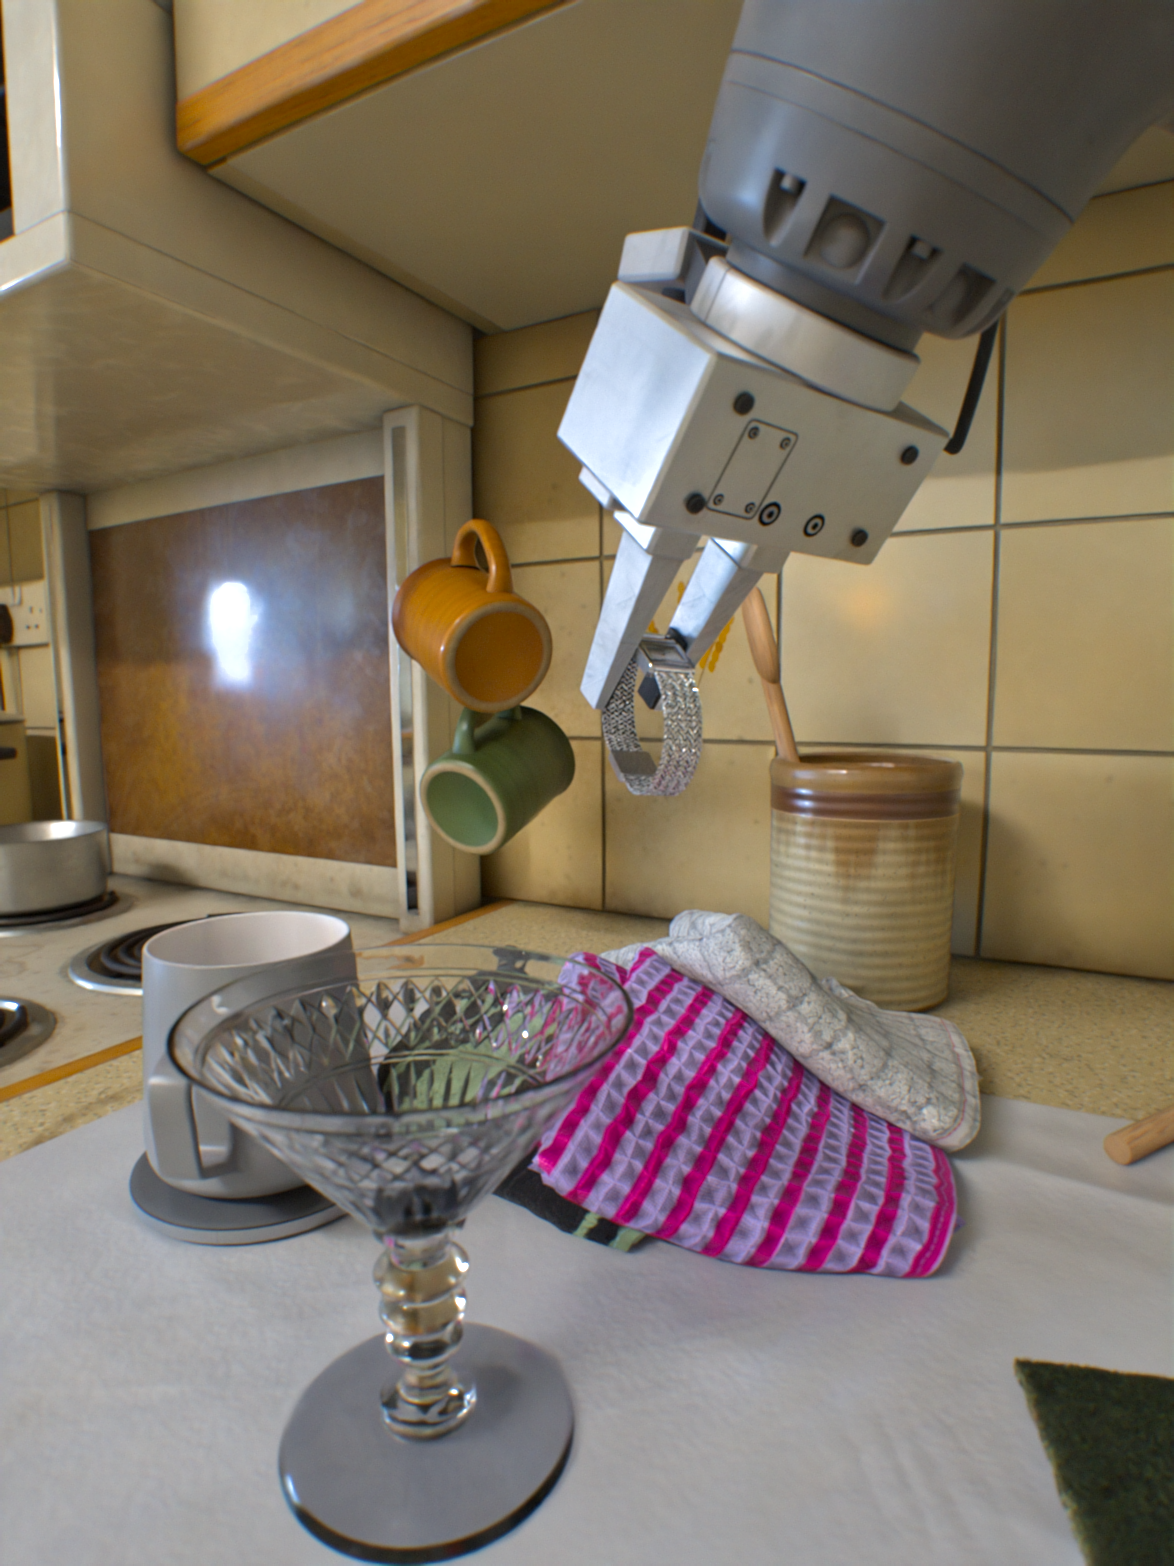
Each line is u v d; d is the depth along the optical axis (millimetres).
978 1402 231
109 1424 227
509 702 555
